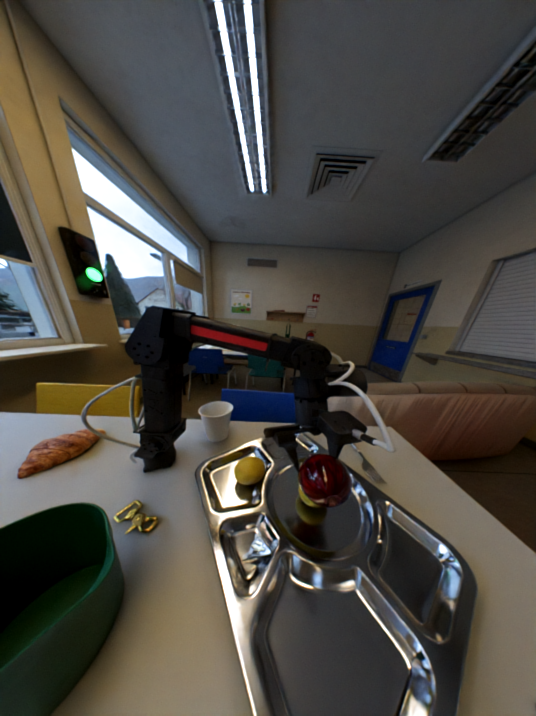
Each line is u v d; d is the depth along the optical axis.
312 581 0.212
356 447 0.454
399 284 3.077
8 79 0.791
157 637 0.174
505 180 1.590
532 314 1.500
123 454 0.403
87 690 0.147
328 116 1.179
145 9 0.807
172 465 0.380
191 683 0.152
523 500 0.931
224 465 0.385
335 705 0.144
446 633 0.174
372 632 0.180
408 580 0.220
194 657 0.164
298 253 3.146
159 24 0.846
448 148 1.334
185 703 0.144
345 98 1.082
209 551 0.241
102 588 0.156
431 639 0.170
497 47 0.862
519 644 0.180
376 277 3.289
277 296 3.425
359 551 0.235
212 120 1.238
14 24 0.782
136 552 0.236
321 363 0.244
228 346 0.253
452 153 1.335
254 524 0.269
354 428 0.199
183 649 0.168
